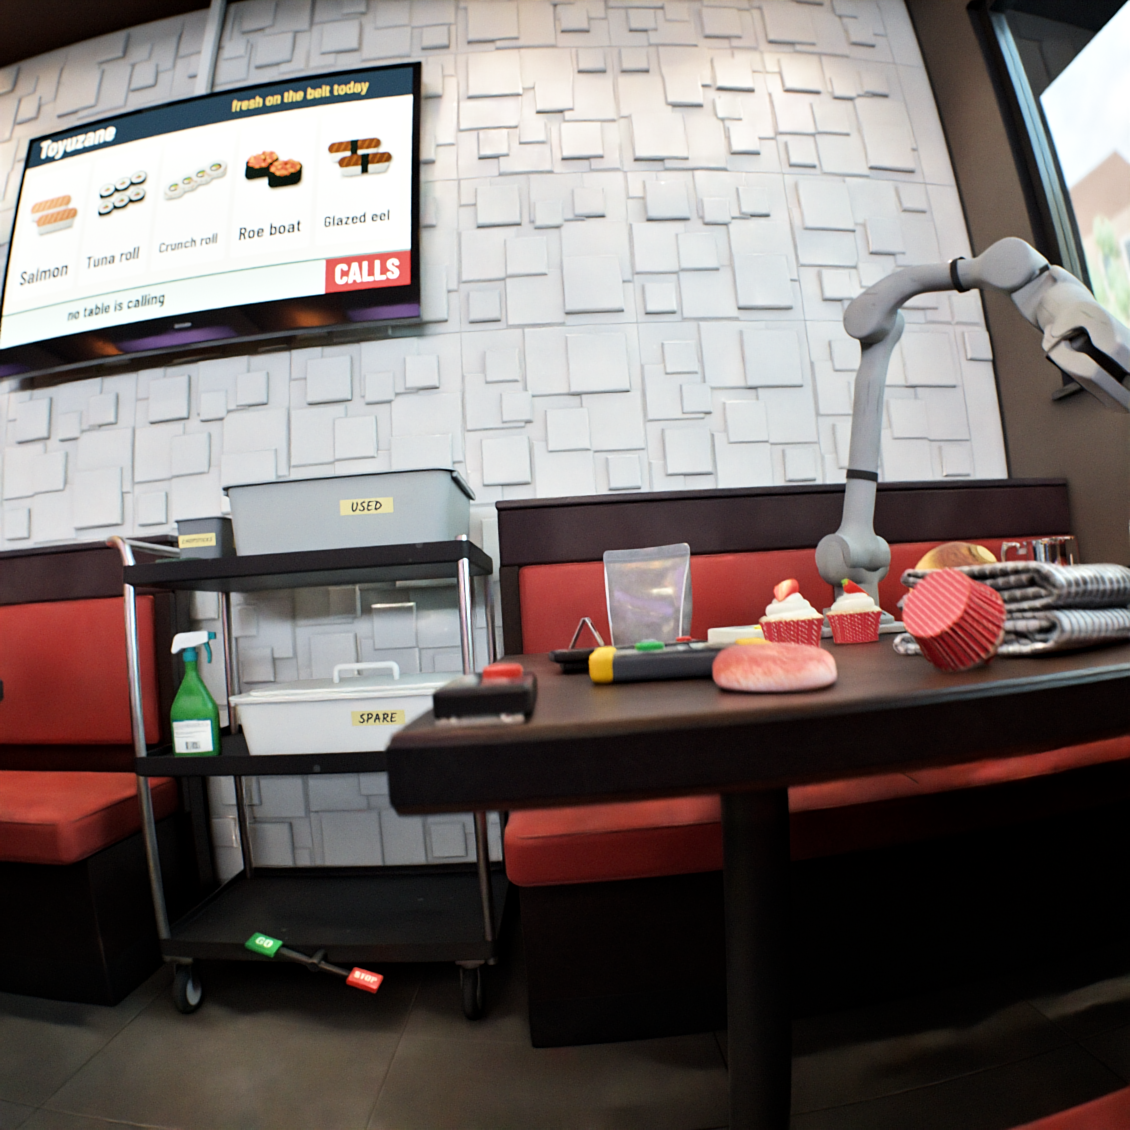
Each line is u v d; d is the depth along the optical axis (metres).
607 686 0.521
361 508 1.293
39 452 1.716
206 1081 0.968
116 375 1.745
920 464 1.814
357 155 1.680
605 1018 1.114
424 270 1.771
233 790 1.695
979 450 1.834
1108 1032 0.891
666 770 0.356
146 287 1.642
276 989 1.306
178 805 1.541
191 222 1.655
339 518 1.293
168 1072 0.979
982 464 1.833
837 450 1.800
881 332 0.885
